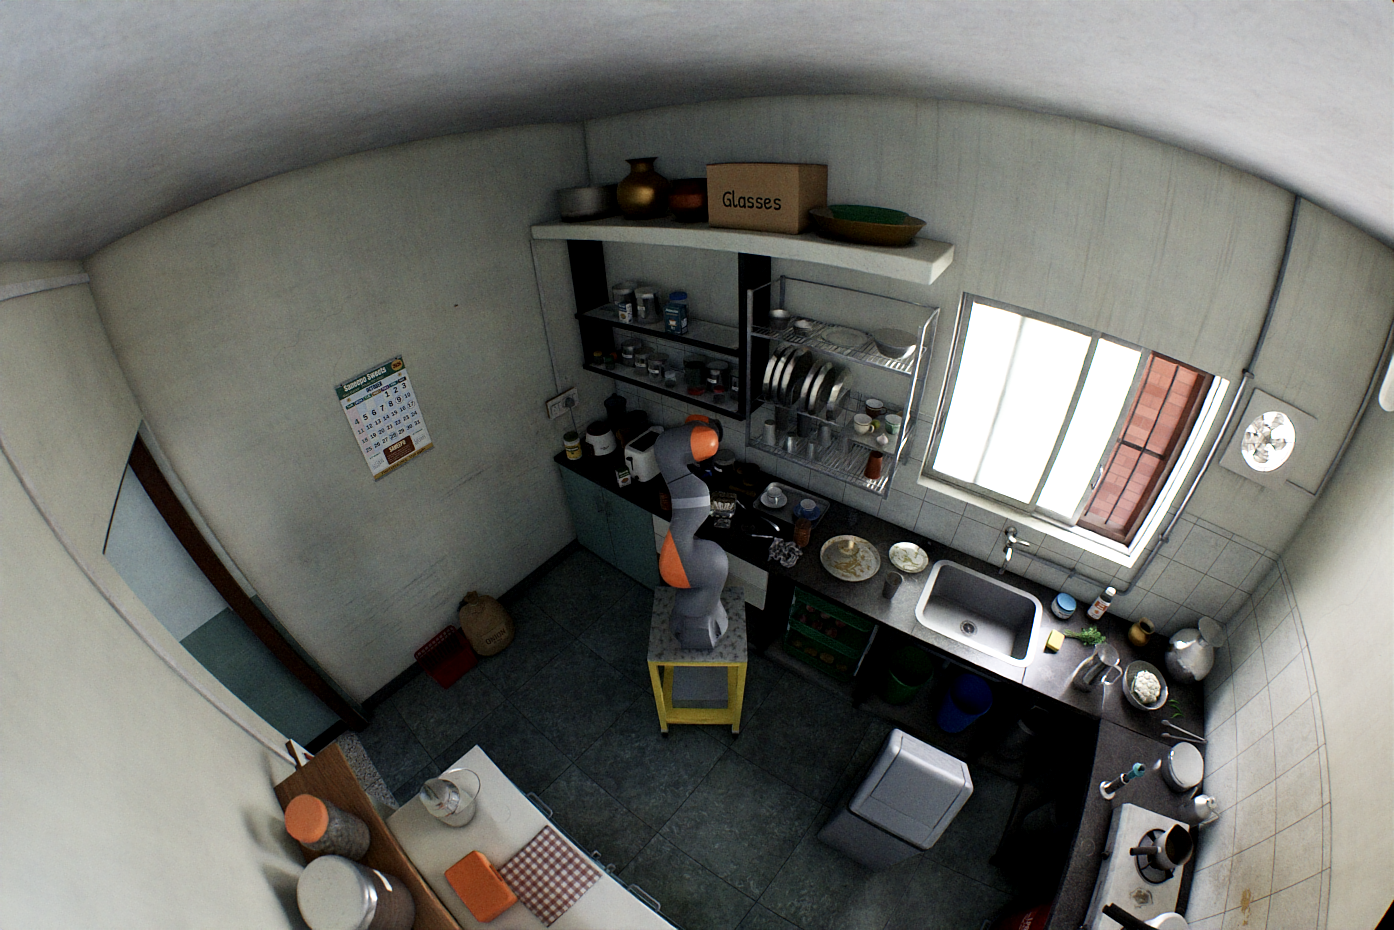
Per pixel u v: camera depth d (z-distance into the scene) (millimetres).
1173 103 429
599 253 2582
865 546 2108
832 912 1381
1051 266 1244
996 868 1351
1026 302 1365
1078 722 1399
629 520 2681
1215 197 720
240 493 1490
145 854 214
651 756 2111
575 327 2703
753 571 2172
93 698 298
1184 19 174
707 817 1830
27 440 347
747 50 807
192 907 218
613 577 3130
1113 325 1171
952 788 1148
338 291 1608
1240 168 594
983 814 1590
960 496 1920
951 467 1953
